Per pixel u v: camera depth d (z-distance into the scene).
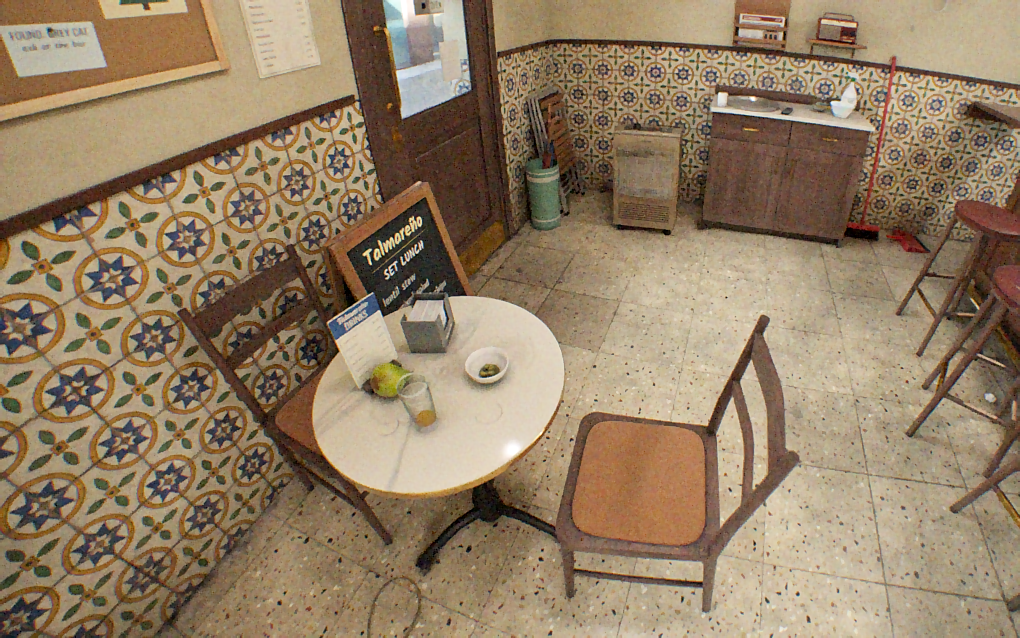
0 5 0.546
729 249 2.826
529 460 1.520
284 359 1.324
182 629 0.909
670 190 2.775
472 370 0.947
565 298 2.385
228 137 1.042
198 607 0.964
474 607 1.066
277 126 1.189
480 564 1.177
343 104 1.431
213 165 1.021
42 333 0.680
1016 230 1.539
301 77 1.250
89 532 0.757
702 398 1.779
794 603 1.063
